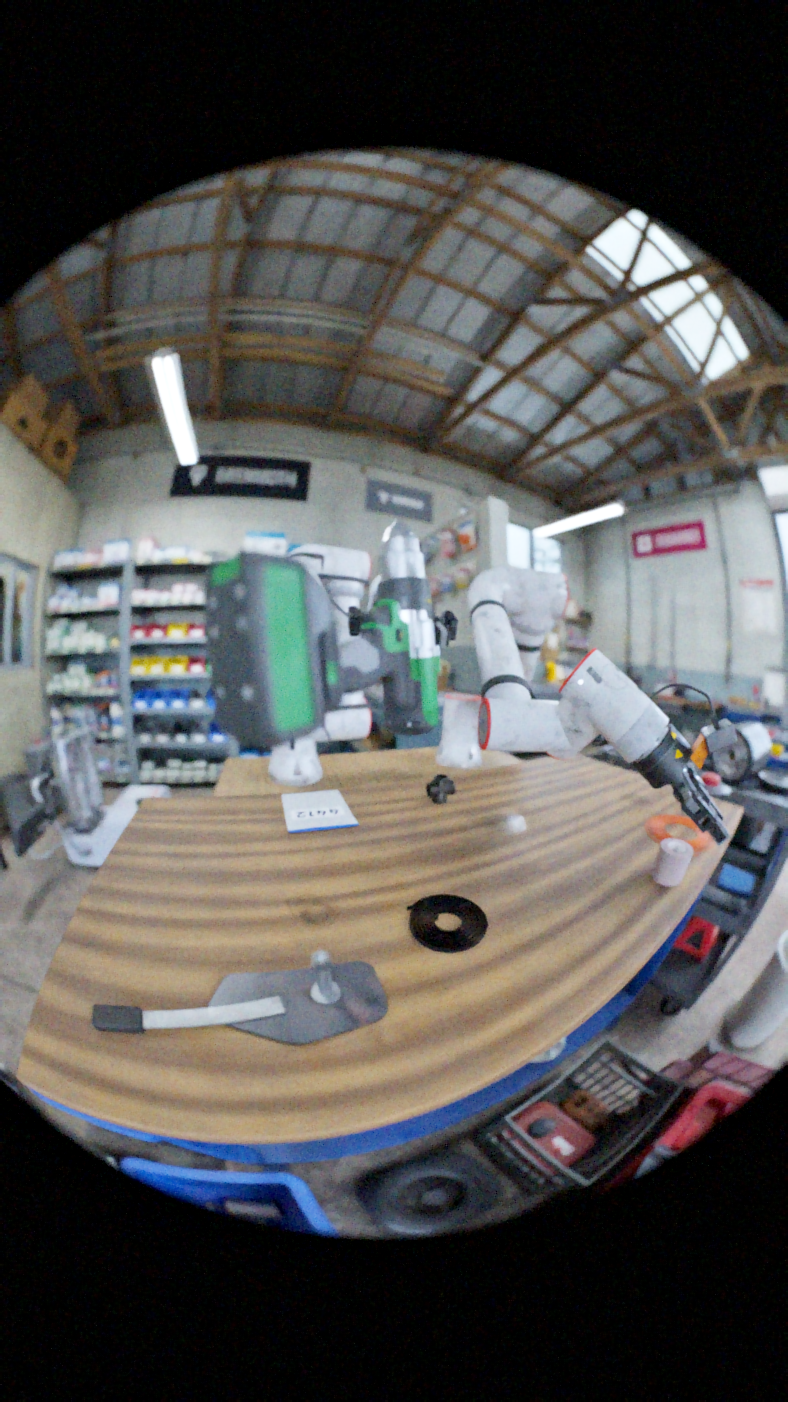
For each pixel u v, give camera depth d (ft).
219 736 7.866
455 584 7.228
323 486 9.284
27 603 4.847
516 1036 0.486
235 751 8.012
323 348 5.362
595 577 13.811
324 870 1.297
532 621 2.314
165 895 0.945
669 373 4.736
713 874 2.051
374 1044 0.502
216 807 1.767
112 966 0.527
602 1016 1.513
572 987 0.610
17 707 4.510
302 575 0.552
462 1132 0.859
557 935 0.851
